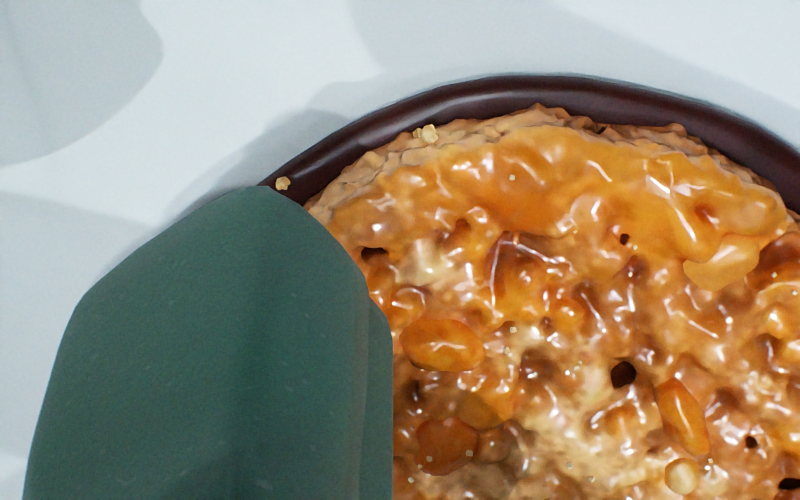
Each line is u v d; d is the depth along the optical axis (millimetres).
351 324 96
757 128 130
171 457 84
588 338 129
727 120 129
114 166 130
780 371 133
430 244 125
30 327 136
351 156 128
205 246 99
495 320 128
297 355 90
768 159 131
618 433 133
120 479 85
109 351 96
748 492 137
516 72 130
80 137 129
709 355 131
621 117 128
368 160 125
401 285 127
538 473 135
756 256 127
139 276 102
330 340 93
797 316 130
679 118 129
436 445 132
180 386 89
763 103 132
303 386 88
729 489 137
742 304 130
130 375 92
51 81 127
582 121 126
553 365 131
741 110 133
